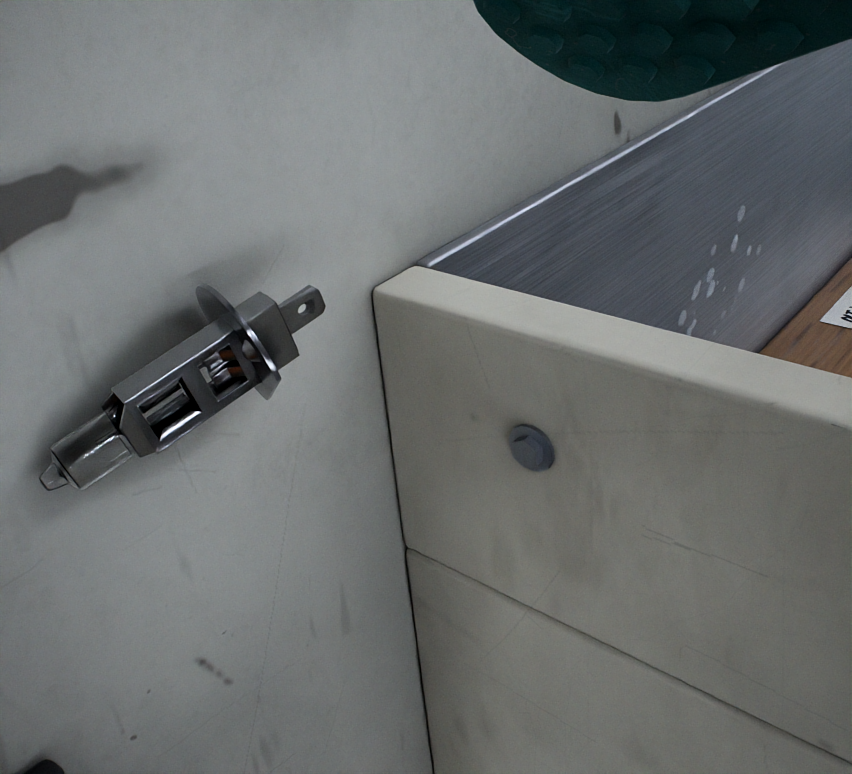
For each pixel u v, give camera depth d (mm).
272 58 161
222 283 165
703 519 165
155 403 148
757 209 344
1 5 124
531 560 201
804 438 145
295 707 214
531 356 174
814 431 143
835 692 163
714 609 173
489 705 237
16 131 130
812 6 57
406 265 203
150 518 167
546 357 172
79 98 136
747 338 373
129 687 174
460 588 222
